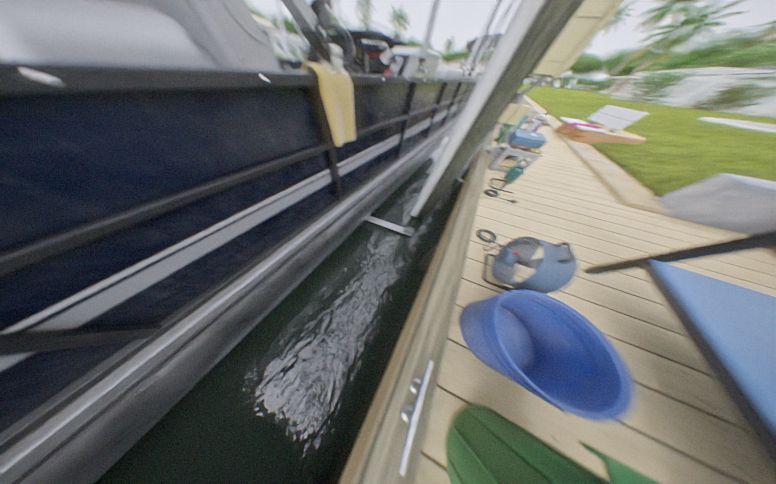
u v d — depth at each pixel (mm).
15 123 188
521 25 552
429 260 1328
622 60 46123
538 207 1089
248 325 825
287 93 413
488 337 396
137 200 297
